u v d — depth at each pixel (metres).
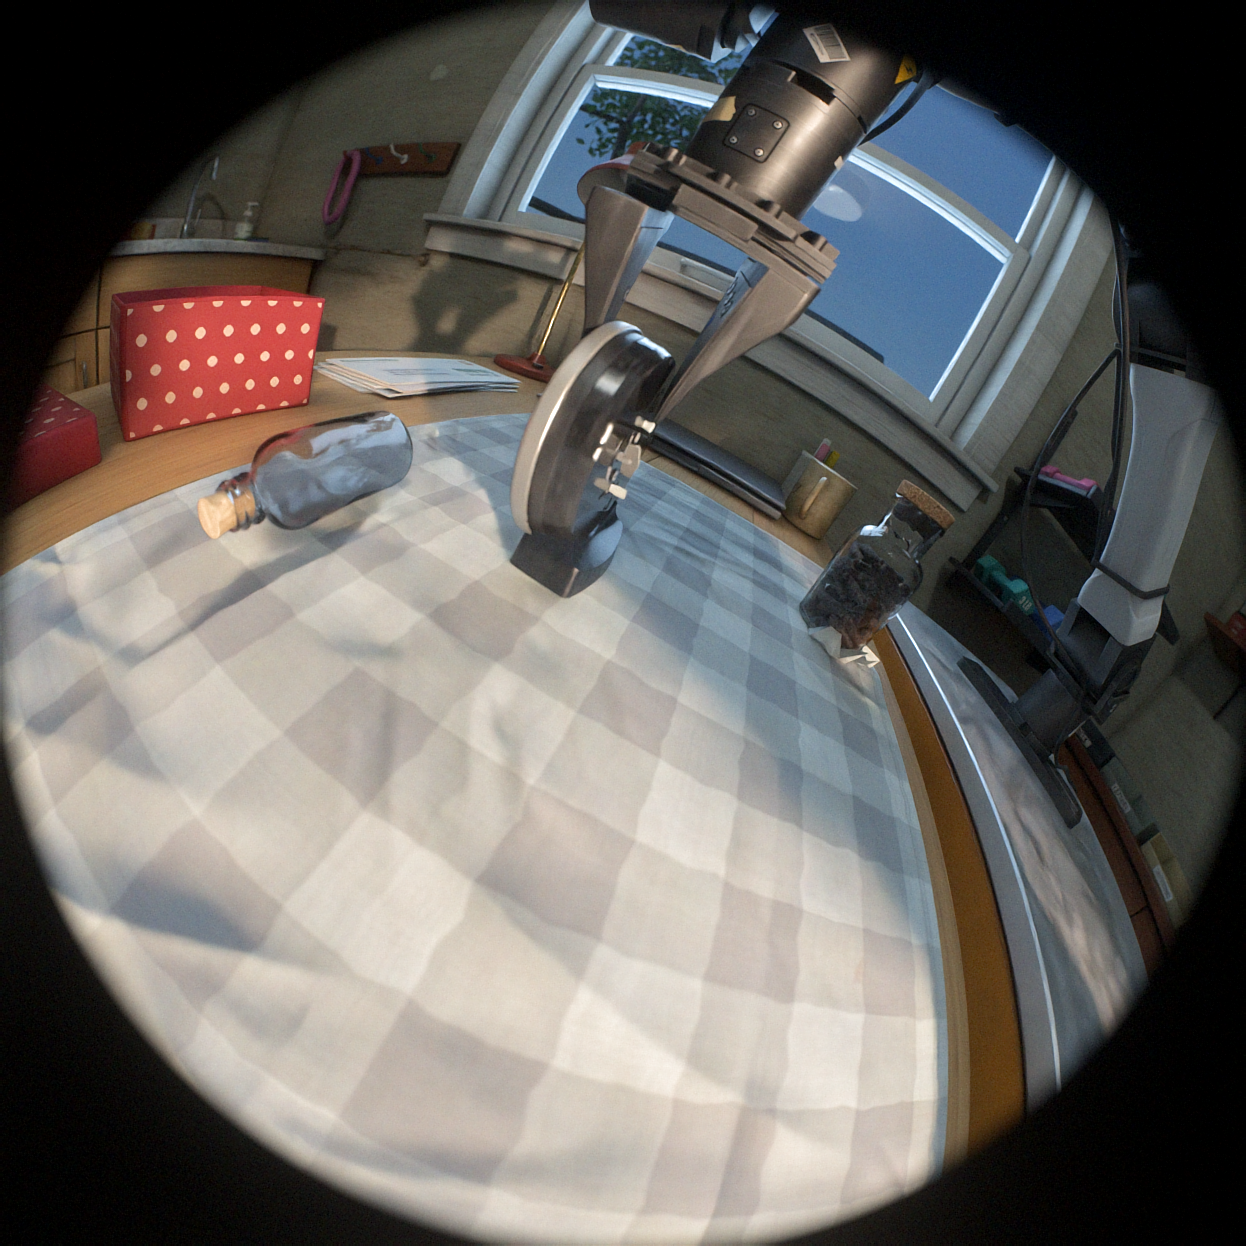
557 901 0.082
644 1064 0.057
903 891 0.122
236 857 0.053
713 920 0.092
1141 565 0.134
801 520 0.530
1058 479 0.442
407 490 0.185
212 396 0.144
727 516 0.400
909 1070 0.060
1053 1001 0.059
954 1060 0.062
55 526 0.057
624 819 0.107
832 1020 0.074
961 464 0.583
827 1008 0.077
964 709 0.234
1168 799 0.397
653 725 0.141
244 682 0.081
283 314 0.153
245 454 0.148
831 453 0.623
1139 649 0.155
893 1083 0.057
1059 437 0.465
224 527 0.090
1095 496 0.332
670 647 0.181
